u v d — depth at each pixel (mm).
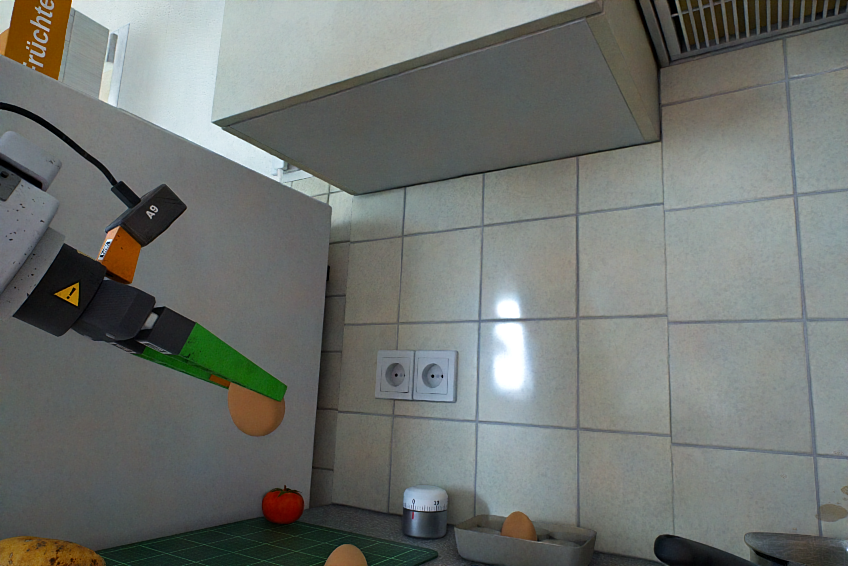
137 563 594
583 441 770
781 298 680
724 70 760
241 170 856
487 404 852
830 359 645
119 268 383
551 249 843
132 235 385
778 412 662
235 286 834
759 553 486
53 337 619
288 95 719
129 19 1651
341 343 1029
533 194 874
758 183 715
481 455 843
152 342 359
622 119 732
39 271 335
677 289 742
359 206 1054
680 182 764
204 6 1458
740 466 672
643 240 776
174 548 654
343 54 680
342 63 678
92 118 668
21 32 678
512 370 841
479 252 905
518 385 832
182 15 1505
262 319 875
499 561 649
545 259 845
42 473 602
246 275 853
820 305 659
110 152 684
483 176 928
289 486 904
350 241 1050
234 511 811
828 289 657
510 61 617
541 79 649
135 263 390
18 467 584
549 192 860
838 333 645
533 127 765
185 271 764
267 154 1227
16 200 322
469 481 846
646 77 720
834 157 677
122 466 676
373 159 895
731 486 673
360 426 966
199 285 781
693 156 761
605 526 737
